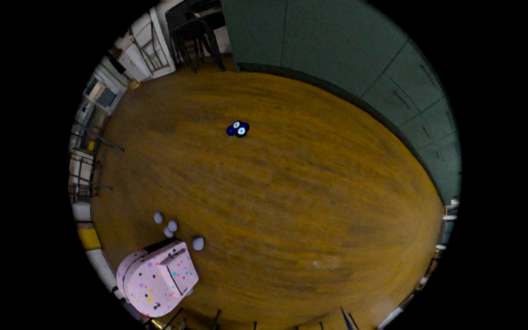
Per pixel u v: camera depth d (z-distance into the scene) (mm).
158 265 220
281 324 294
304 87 652
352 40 194
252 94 635
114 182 528
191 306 318
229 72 707
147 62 531
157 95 725
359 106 631
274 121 588
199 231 474
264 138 567
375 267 368
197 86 687
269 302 370
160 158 560
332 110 609
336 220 476
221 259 443
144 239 436
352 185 510
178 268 292
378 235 432
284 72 655
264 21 251
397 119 423
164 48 431
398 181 500
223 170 537
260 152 552
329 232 465
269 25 275
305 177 525
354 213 478
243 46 445
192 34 305
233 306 356
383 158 540
